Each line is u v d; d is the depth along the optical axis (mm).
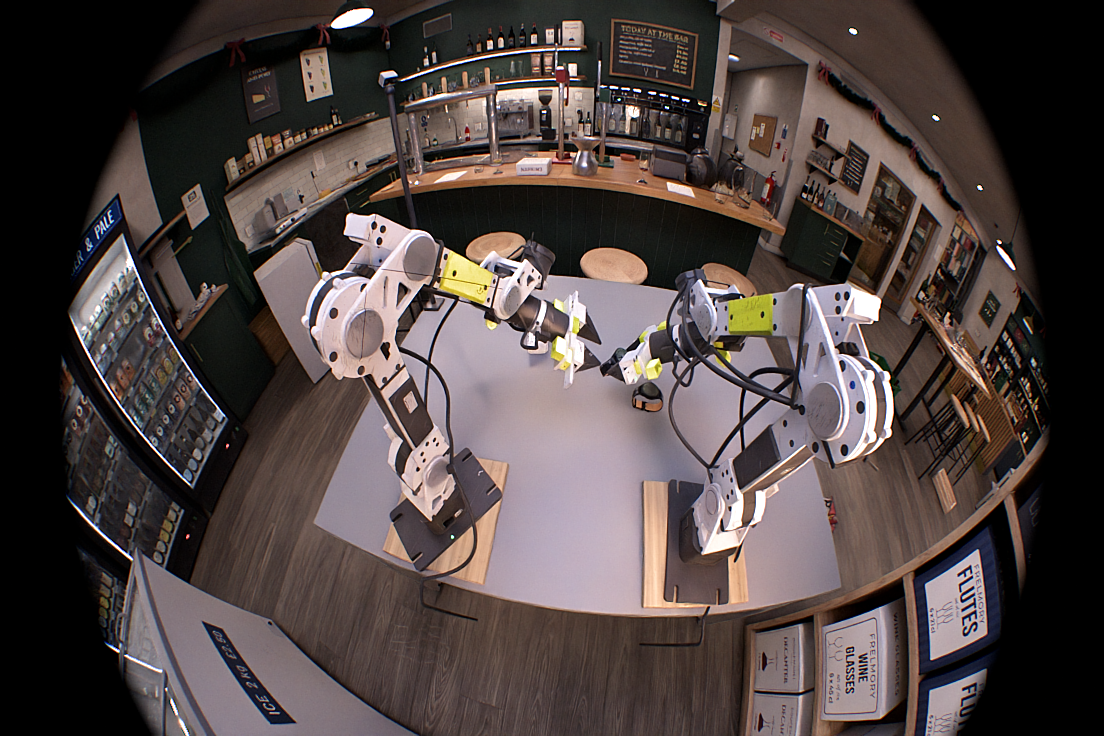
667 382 719
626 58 2190
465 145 2765
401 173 608
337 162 2270
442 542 464
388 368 270
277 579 938
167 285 684
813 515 480
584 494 549
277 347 1885
